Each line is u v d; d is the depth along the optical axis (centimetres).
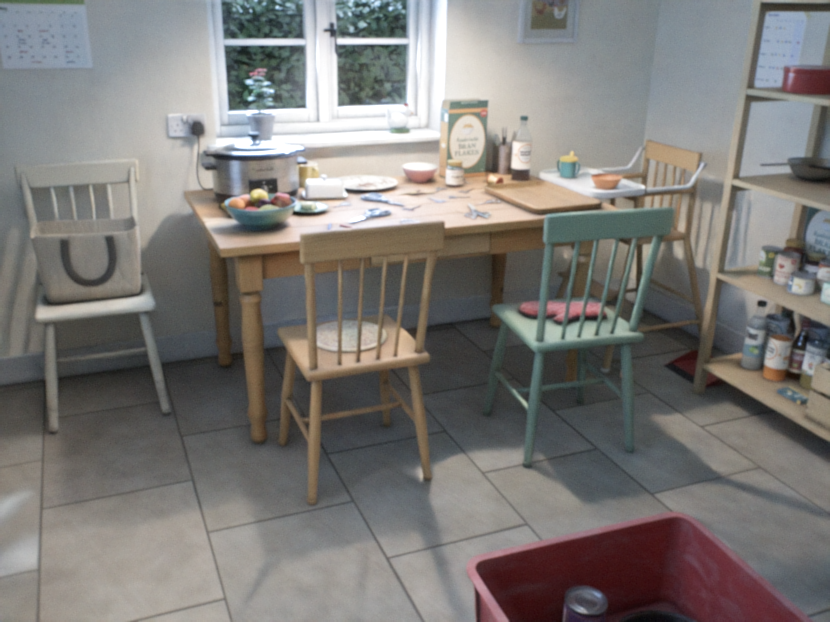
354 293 375.6
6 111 297.7
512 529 245.1
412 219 289.4
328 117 359.2
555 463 280.2
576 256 250.4
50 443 287.9
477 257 393.8
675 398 327.2
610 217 247.0
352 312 377.3
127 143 316.8
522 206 304.6
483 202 314.8
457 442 292.3
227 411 311.5
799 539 242.7
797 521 251.0
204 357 357.6
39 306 287.4
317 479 253.5
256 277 265.7
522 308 286.2
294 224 280.8
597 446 291.1
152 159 322.2
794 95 268.1
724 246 307.9
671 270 399.5
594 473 274.6
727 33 347.3
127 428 298.5
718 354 368.3
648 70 394.0
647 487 267.3
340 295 232.5
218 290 333.7
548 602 152.8
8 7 286.6
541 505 256.8
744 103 288.4
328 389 330.1
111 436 292.9
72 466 274.2
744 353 319.9
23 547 234.0
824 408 276.0
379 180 343.5
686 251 351.9
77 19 295.7
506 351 368.2
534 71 371.4
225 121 345.8
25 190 300.6
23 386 328.9
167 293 342.8
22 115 300.0
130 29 303.7
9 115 298.5
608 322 280.8
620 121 397.9
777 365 308.0
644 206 376.3
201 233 339.5
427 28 362.3
